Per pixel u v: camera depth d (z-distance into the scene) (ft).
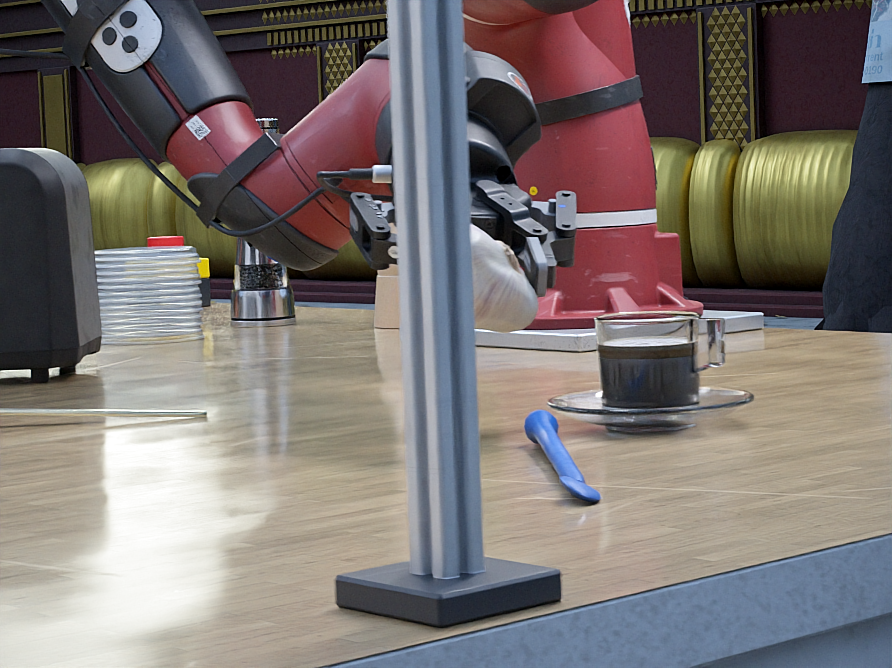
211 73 5.038
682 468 3.657
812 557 2.890
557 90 5.999
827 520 3.113
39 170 5.455
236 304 7.029
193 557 3.023
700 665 2.756
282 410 4.709
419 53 2.551
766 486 3.435
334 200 4.880
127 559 3.027
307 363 5.735
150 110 5.022
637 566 2.833
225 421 4.554
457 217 2.591
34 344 5.452
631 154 6.041
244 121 5.041
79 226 5.665
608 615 2.640
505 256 4.012
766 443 3.912
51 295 5.454
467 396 2.610
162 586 2.826
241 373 5.541
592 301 5.988
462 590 2.533
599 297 5.991
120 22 5.044
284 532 3.193
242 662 2.385
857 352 5.450
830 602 2.918
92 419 4.683
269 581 2.832
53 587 2.848
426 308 2.581
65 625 2.612
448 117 2.584
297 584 2.805
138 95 5.037
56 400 5.085
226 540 3.146
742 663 2.855
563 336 5.765
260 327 6.988
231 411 4.728
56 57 5.206
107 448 4.202
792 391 4.683
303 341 6.407
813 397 4.562
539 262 4.065
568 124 5.989
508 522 3.202
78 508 3.489
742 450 3.837
